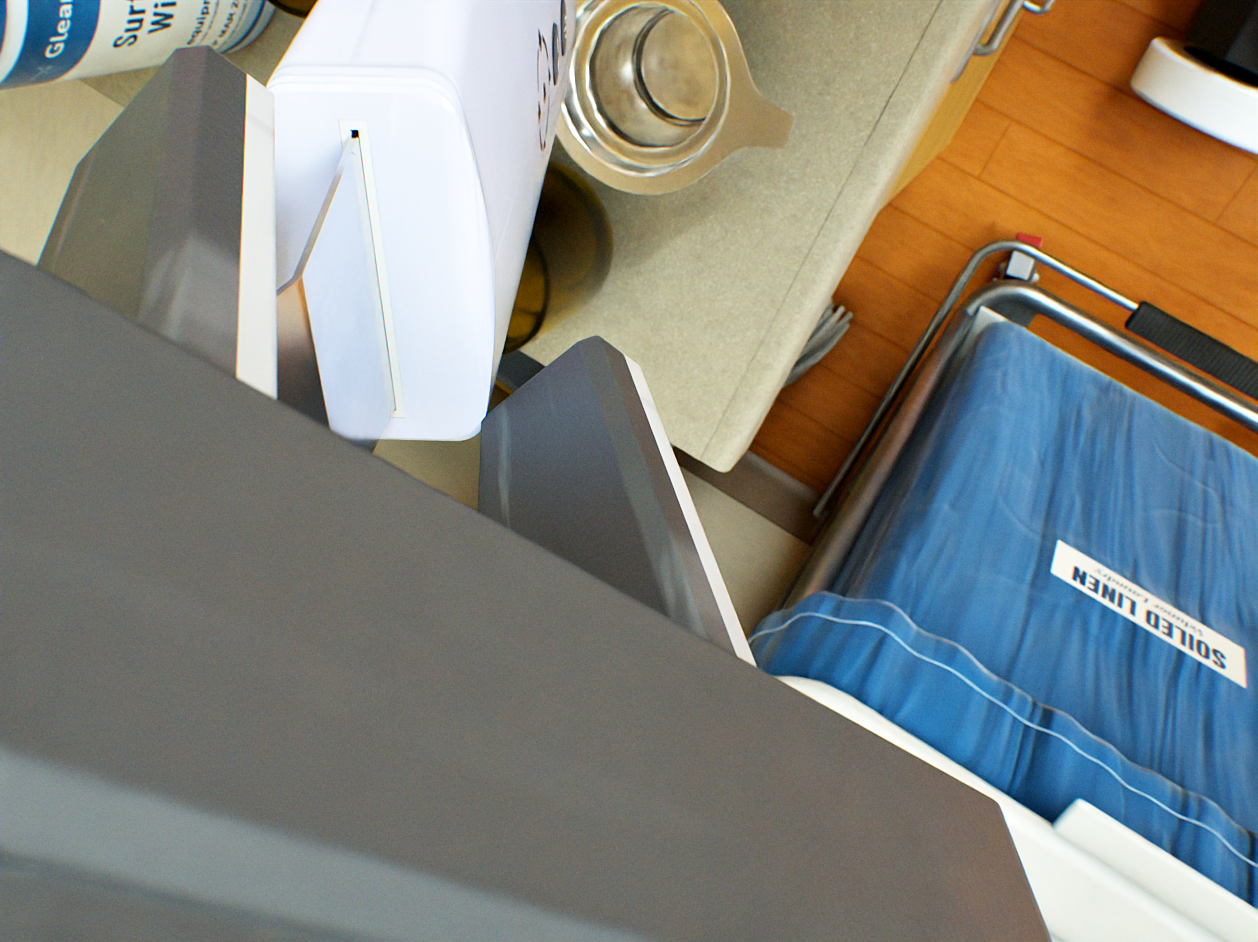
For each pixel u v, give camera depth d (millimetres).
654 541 111
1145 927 558
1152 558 924
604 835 57
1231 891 589
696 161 467
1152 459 1077
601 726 62
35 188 968
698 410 578
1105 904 562
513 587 62
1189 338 1156
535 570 65
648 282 562
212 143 92
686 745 67
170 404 50
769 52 495
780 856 68
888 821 82
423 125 120
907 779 88
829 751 81
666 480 121
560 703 60
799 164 508
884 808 82
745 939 61
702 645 75
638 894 56
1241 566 964
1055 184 1314
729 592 1377
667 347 572
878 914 73
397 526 58
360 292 123
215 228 84
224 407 53
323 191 124
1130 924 561
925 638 660
